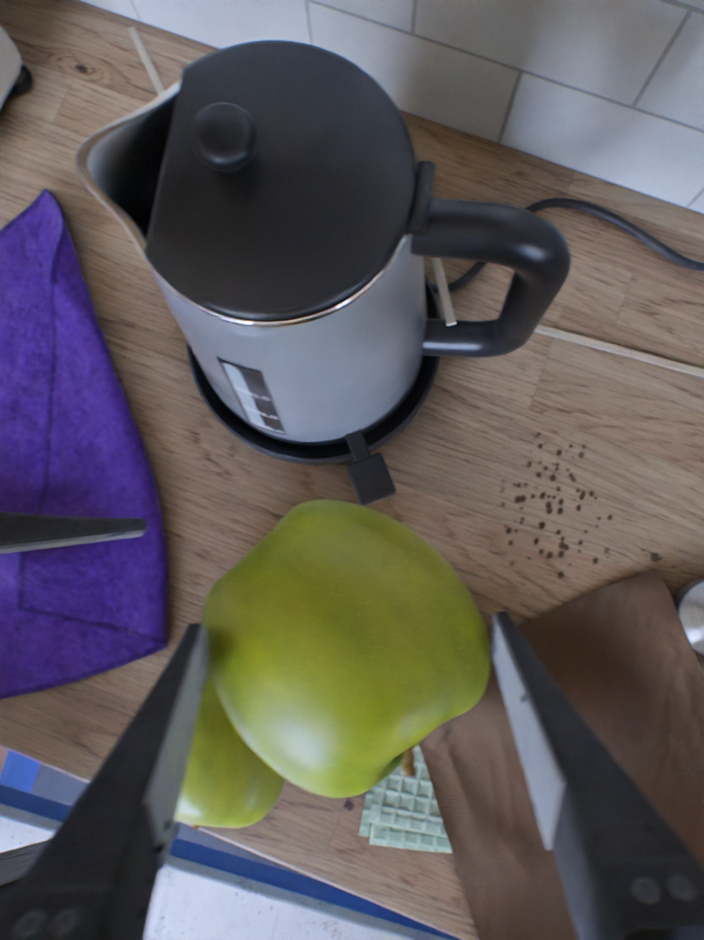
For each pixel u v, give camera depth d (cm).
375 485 40.8
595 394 45.4
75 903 11.7
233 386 33.6
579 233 46.9
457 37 39.6
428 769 41.3
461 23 38.5
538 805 15.9
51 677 43.4
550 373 45.7
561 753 14.8
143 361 46.3
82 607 43.7
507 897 41.1
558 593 43.8
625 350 45.6
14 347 46.3
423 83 44.6
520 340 35.7
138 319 46.7
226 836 42.3
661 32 34.3
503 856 40.7
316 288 23.8
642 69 36.9
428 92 45.2
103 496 44.2
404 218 24.3
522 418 45.3
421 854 42.0
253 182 23.9
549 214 47.1
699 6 32.2
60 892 11.9
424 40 40.8
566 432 45.1
